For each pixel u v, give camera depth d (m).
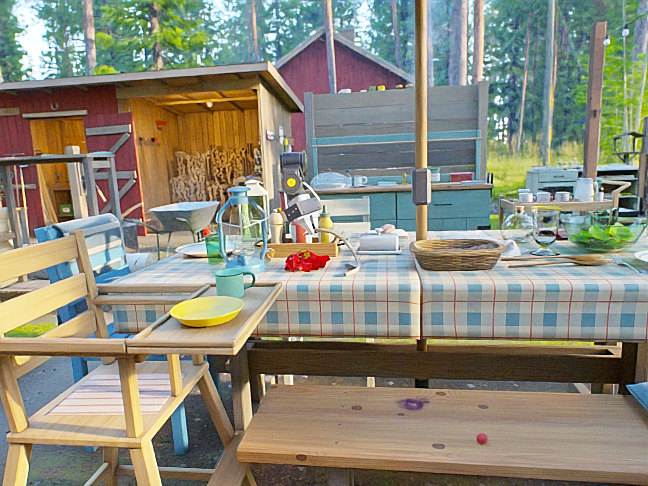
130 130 6.797
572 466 0.889
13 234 3.747
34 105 7.225
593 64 4.418
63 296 1.083
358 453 0.954
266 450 0.980
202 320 0.852
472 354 1.591
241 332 0.820
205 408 2.005
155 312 1.305
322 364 1.676
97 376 1.142
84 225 1.729
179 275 1.367
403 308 1.195
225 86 6.739
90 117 7.037
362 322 1.220
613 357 1.523
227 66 6.316
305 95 3.772
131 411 0.862
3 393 0.892
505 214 8.073
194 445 1.740
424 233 1.570
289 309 1.243
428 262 1.288
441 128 3.710
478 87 3.597
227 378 2.281
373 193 3.349
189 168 8.855
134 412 0.864
